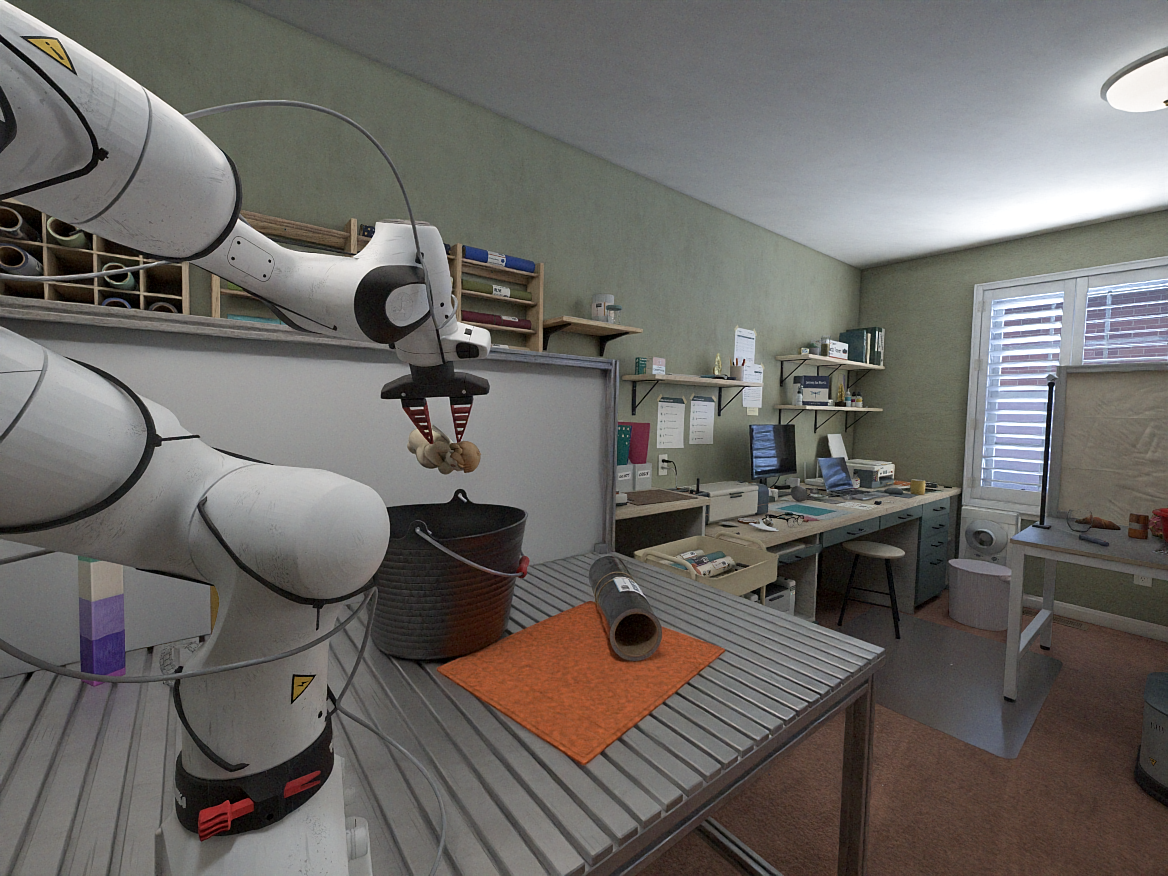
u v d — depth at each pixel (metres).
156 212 0.346
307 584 0.366
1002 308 3.345
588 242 2.322
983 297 3.389
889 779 1.692
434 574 0.812
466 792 0.567
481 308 2.005
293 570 0.361
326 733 0.456
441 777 0.600
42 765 0.595
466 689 0.770
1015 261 3.292
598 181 2.339
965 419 3.518
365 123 1.704
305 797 0.417
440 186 1.876
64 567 0.813
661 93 1.854
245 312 1.523
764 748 0.681
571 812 0.542
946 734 1.938
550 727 0.680
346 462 1.073
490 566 0.860
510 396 1.317
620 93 1.859
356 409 1.080
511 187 2.060
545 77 1.778
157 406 0.344
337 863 0.402
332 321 0.562
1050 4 1.418
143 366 0.861
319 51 1.609
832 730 1.948
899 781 1.684
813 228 3.175
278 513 0.368
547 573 1.326
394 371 1.126
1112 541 2.136
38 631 0.798
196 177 0.357
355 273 0.540
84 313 0.796
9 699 0.723
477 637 0.872
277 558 0.361
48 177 0.301
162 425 0.333
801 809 1.556
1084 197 2.647
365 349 1.085
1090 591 3.034
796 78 1.755
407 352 0.664
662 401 2.686
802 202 2.786
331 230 1.575
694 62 1.685
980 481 3.415
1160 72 1.601
